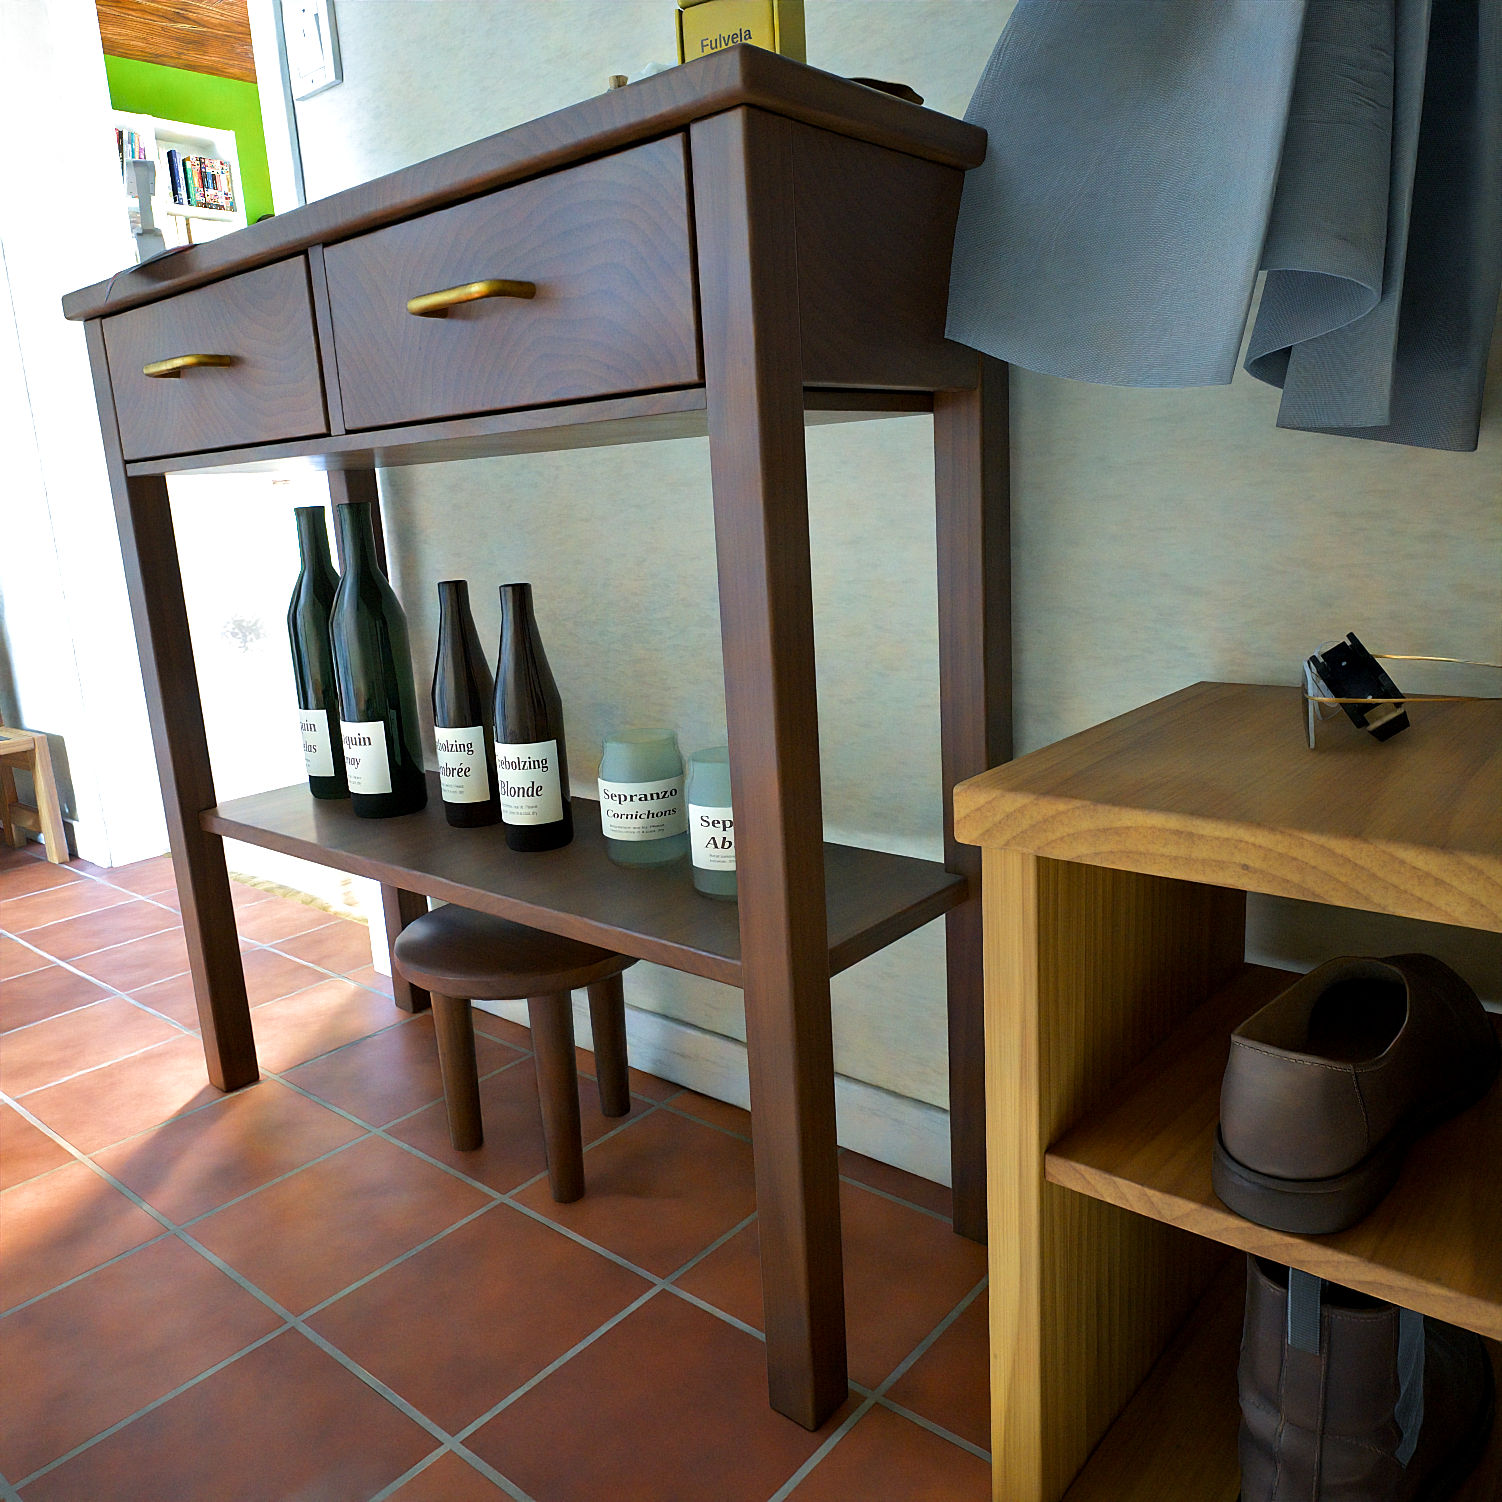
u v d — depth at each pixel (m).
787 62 0.618
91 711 2.116
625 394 0.727
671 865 0.971
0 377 2.065
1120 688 0.863
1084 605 0.868
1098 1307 0.678
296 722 2.496
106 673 2.129
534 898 0.910
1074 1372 0.660
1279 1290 0.542
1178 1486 0.666
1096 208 0.712
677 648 1.143
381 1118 1.222
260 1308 0.940
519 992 0.988
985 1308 0.892
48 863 2.224
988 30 0.830
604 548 1.180
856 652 1.008
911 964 1.036
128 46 5.427
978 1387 0.816
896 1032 1.062
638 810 0.952
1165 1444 0.695
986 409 0.823
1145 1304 0.735
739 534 0.672
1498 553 0.697
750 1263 0.960
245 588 2.420
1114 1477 0.674
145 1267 1.000
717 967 0.781
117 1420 0.831
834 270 0.686
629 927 0.837
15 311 1.971
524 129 0.701
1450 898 0.444
